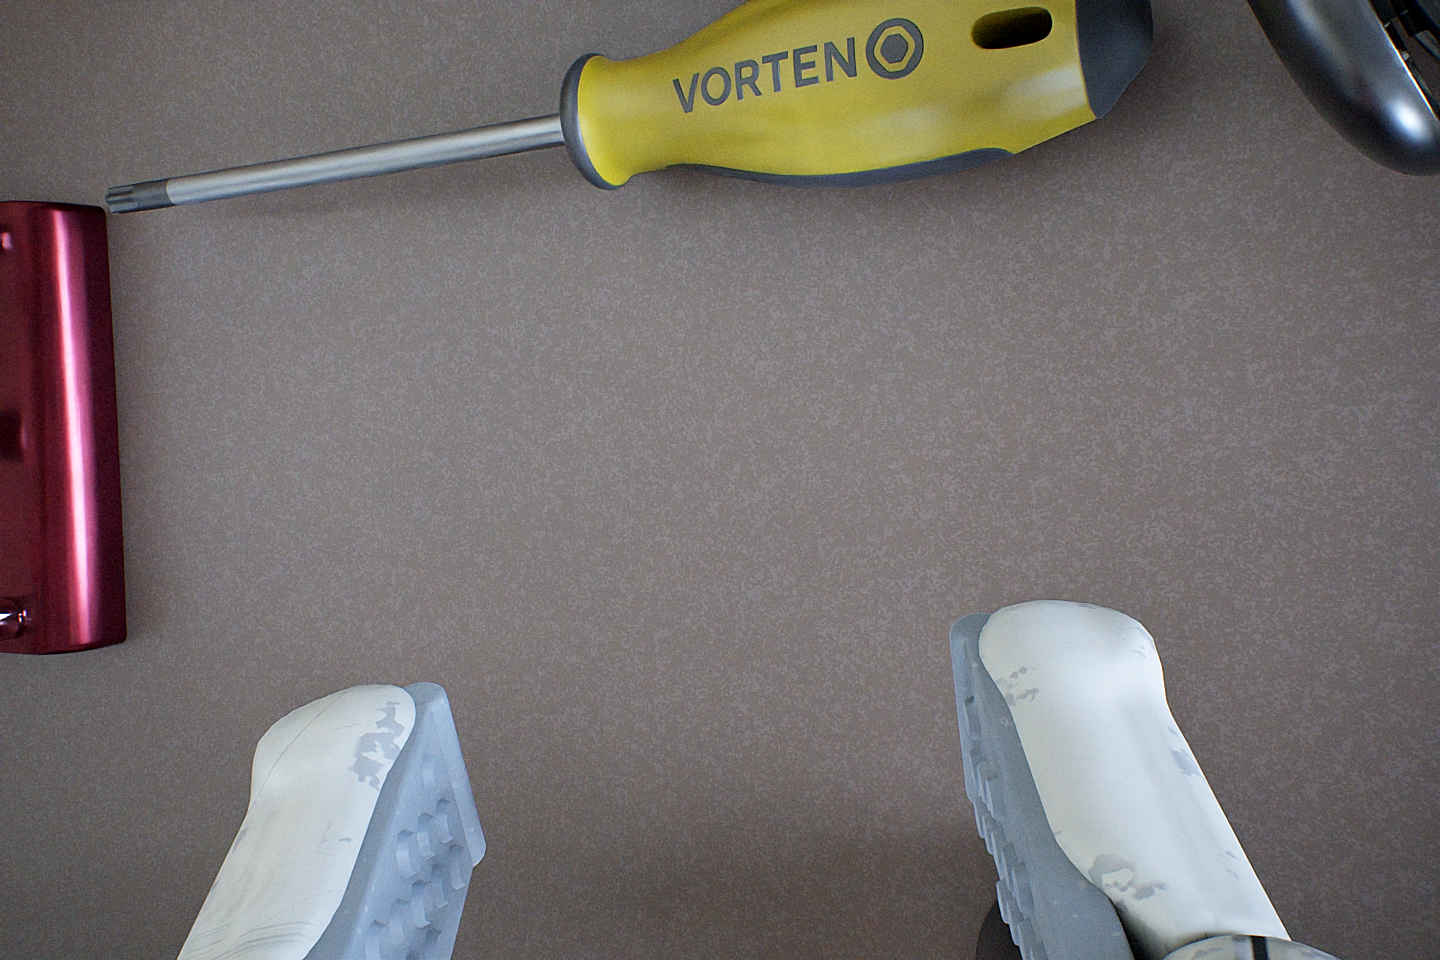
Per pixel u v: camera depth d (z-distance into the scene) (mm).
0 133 394
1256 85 273
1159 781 95
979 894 304
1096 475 288
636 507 329
